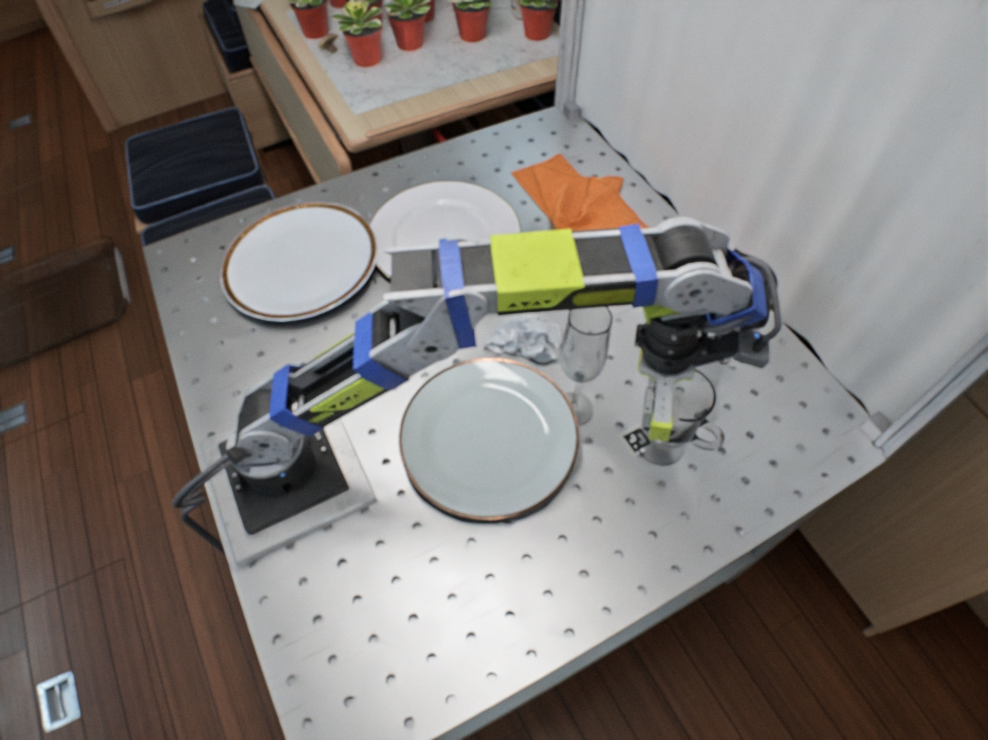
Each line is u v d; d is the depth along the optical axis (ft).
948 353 2.416
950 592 3.545
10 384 5.781
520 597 2.479
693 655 4.523
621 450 2.844
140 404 5.675
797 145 2.725
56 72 8.946
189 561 4.872
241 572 2.517
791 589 4.788
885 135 2.292
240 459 2.277
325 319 3.248
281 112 5.850
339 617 2.426
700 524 2.650
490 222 3.606
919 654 4.489
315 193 3.791
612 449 2.846
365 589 2.489
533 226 3.635
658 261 1.798
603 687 4.403
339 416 2.184
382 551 2.577
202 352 3.128
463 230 3.577
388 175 3.883
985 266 2.153
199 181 5.293
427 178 3.867
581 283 1.732
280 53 4.787
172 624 4.595
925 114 2.113
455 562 2.556
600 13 3.583
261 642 2.365
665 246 1.828
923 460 3.385
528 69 4.471
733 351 2.111
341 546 2.586
